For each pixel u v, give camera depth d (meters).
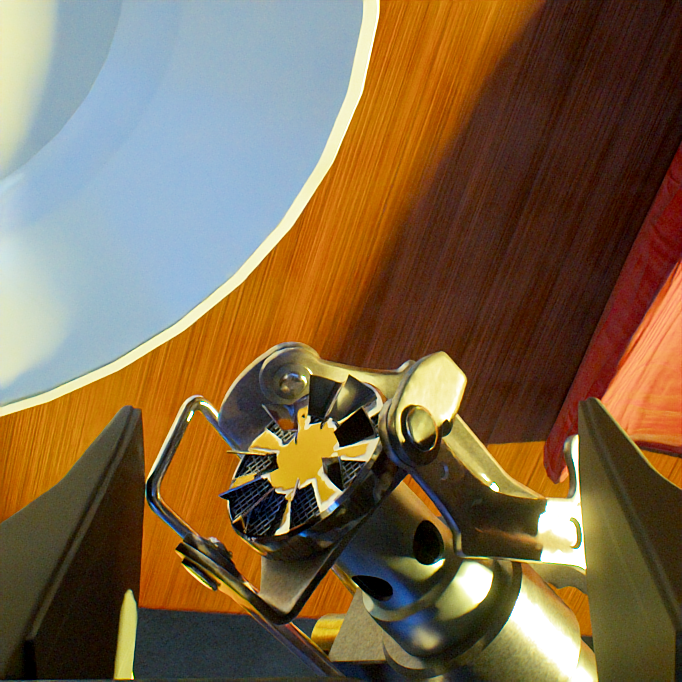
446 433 0.256
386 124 0.440
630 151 0.453
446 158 0.448
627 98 0.442
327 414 0.266
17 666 0.202
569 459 0.278
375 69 0.429
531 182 0.456
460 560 0.269
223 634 1.762
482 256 0.470
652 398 0.507
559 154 0.451
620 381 0.478
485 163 0.451
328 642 0.298
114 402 0.490
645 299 0.459
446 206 0.458
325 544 0.253
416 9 0.419
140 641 1.756
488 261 0.472
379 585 0.281
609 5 0.424
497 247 0.469
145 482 0.274
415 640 0.270
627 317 0.464
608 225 0.468
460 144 0.446
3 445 0.496
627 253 0.475
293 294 0.472
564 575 0.302
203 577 0.255
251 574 0.542
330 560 0.253
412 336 0.486
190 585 0.542
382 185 0.452
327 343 0.484
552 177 0.456
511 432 0.514
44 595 0.215
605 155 0.453
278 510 0.257
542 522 0.269
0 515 0.514
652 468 0.244
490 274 0.475
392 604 0.269
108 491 0.245
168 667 1.786
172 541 0.529
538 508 0.268
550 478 0.495
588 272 0.478
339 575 0.303
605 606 0.248
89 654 0.233
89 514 0.236
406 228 0.461
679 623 0.204
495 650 0.268
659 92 0.442
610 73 0.437
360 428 0.256
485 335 0.489
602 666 0.252
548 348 0.494
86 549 0.232
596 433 0.256
